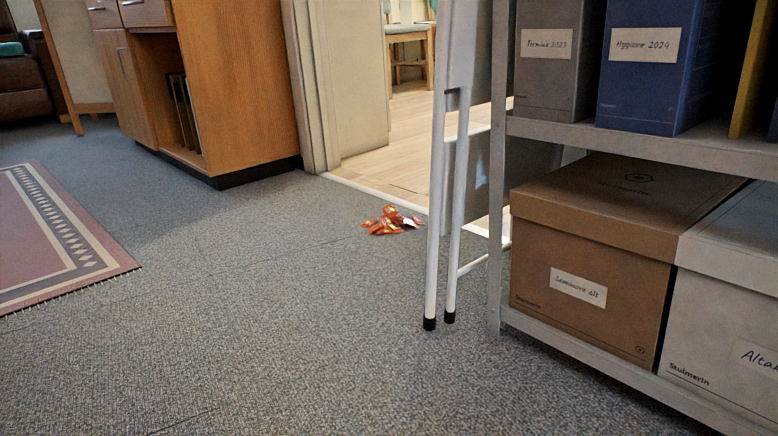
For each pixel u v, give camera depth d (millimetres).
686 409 720
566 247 808
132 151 2592
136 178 2143
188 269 1338
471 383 876
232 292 1213
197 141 2087
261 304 1155
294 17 1813
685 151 615
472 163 920
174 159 2250
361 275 1252
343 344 1000
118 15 2061
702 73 636
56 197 1951
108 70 2491
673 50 594
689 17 571
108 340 1061
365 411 831
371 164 2124
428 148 2302
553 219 804
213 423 827
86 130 3181
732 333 651
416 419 808
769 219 689
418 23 3758
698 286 667
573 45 684
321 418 822
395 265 1289
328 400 859
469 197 953
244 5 1771
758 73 594
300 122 1987
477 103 868
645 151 652
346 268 1290
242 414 841
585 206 769
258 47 1846
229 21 1752
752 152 561
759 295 612
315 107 1957
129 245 1505
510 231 1314
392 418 813
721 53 664
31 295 1247
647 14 603
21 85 3212
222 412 848
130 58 2121
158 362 982
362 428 798
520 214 852
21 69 3187
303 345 1004
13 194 2020
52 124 3449
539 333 895
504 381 876
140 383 929
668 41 595
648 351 755
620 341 786
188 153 2131
